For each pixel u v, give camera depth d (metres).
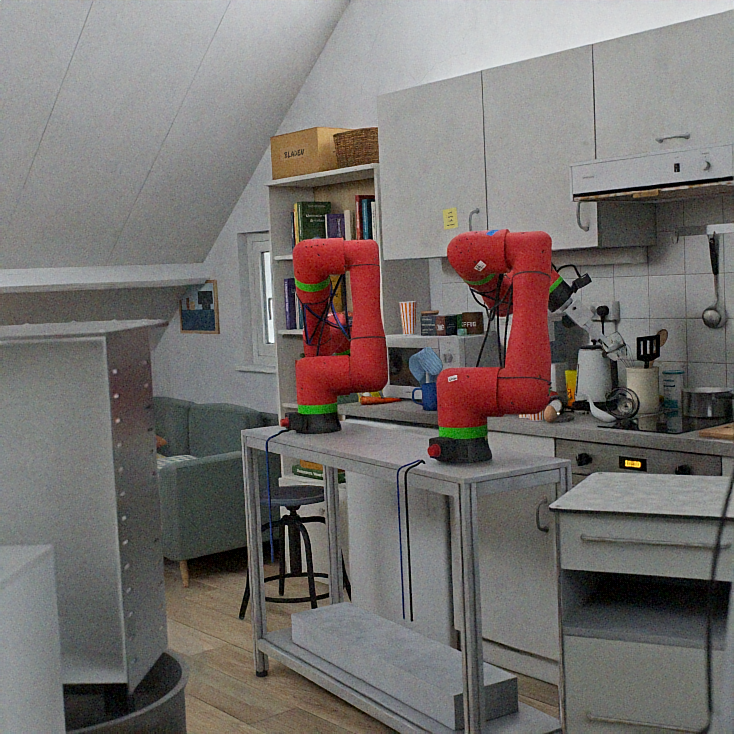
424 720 3.084
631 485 2.602
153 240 5.776
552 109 3.721
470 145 4.030
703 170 3.140
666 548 2.320
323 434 3.651
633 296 3.921
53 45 4.438
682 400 3.523
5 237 5.240
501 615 3.761
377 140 4.623
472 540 2.788
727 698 1.001
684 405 3.508
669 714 2.349
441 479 2.853
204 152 5.388
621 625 2.424
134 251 5.780
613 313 3.950
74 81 4.642
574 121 3.654
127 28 4.537
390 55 4.812
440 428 3.026
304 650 3.712
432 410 3.997
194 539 5.064
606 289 4.010
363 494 4.256
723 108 3.229
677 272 3.772
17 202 5.086
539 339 2.960
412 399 4.017
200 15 4.658
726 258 3.623
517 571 3.685
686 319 3.760
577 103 3.638
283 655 3.716
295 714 3.553
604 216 3.639
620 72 3.497
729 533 2.261
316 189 5.279
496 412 2.965
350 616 3.732
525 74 3.800
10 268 5.441
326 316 3.860
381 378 3.692
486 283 3.221
